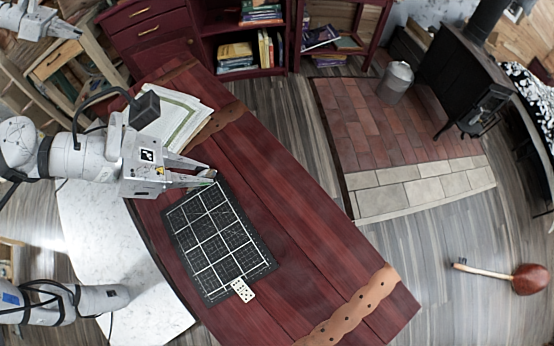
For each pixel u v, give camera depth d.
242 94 1.198
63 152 0.168
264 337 0.324
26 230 0.847
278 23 0.866
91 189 0.639
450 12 0.879
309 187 0.431
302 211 0.413
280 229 0.401
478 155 1.037
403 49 1.177
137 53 0.812
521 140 1.137
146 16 0.633
